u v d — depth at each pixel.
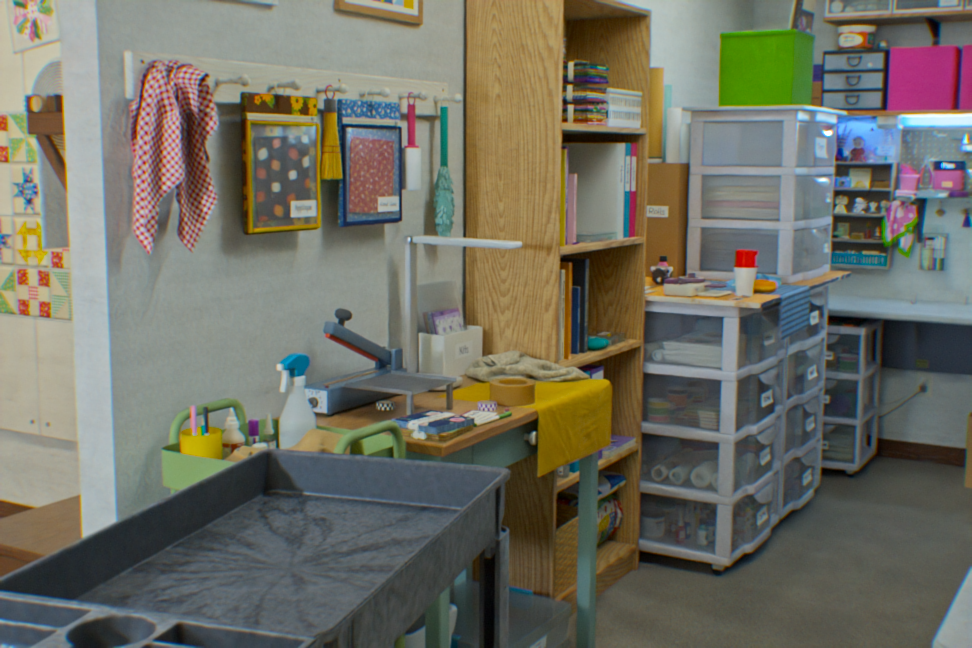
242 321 2.602
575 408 2.962
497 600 1.898
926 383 5.288
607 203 3.628
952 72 4.825
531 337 3.300
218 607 1.532
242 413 2.541
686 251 4.411
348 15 2.848
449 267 3.334
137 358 2.344
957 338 5.134
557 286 3.246
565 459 2.935
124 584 1.611
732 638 3.365
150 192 2.240
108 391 2.296
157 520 1.734
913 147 5.180
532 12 3.181
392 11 2.974
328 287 2.860
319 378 2.856
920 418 5.325
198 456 2.266
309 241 2.784
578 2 3.356
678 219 4.315
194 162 2.352
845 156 5.281
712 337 3.984
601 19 3.738
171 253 2.402
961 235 5.147
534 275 3.272
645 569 3.923
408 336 3.066
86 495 2.363
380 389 2.670
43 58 3.957
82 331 2.312
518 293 3.304
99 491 2.343
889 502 4.703
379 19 2.958
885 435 5.411
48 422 4.159
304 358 2.462
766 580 3.828
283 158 2.594
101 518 2.349
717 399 4.096
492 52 3.255
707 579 3.834
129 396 2.333
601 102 3.439
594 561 3.206
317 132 2.687
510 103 3.246
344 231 2.899
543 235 3.244
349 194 2.814
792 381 4.449
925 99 4.887
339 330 2.745
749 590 3.739
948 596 3.697
